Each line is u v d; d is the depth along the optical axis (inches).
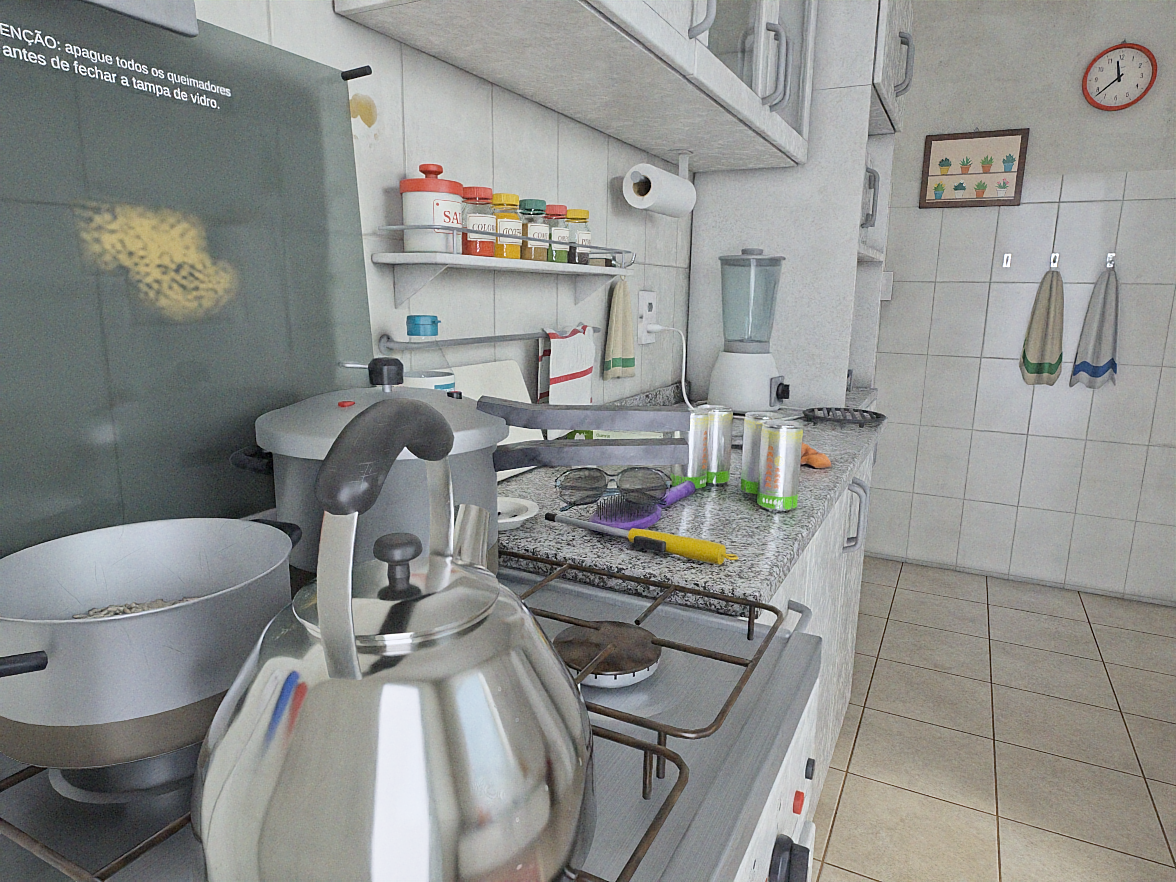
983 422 119.20
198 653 17.11
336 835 11.24
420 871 11.35
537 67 39.94
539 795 12.59
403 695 11.96
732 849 16.44
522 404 26.94
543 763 12.84
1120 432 111.07
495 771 12.17
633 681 22.76
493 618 13.78
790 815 23.64
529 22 33.24
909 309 121.32
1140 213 105.57
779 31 52.16
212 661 17.39
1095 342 109.63
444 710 12.09
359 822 11.30
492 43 36.17
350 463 11.62
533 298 49.87
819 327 71.23
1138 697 86.03
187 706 17.11
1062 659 94.78
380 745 11.66
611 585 30.72
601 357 60.10
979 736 77.82
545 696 13.57
